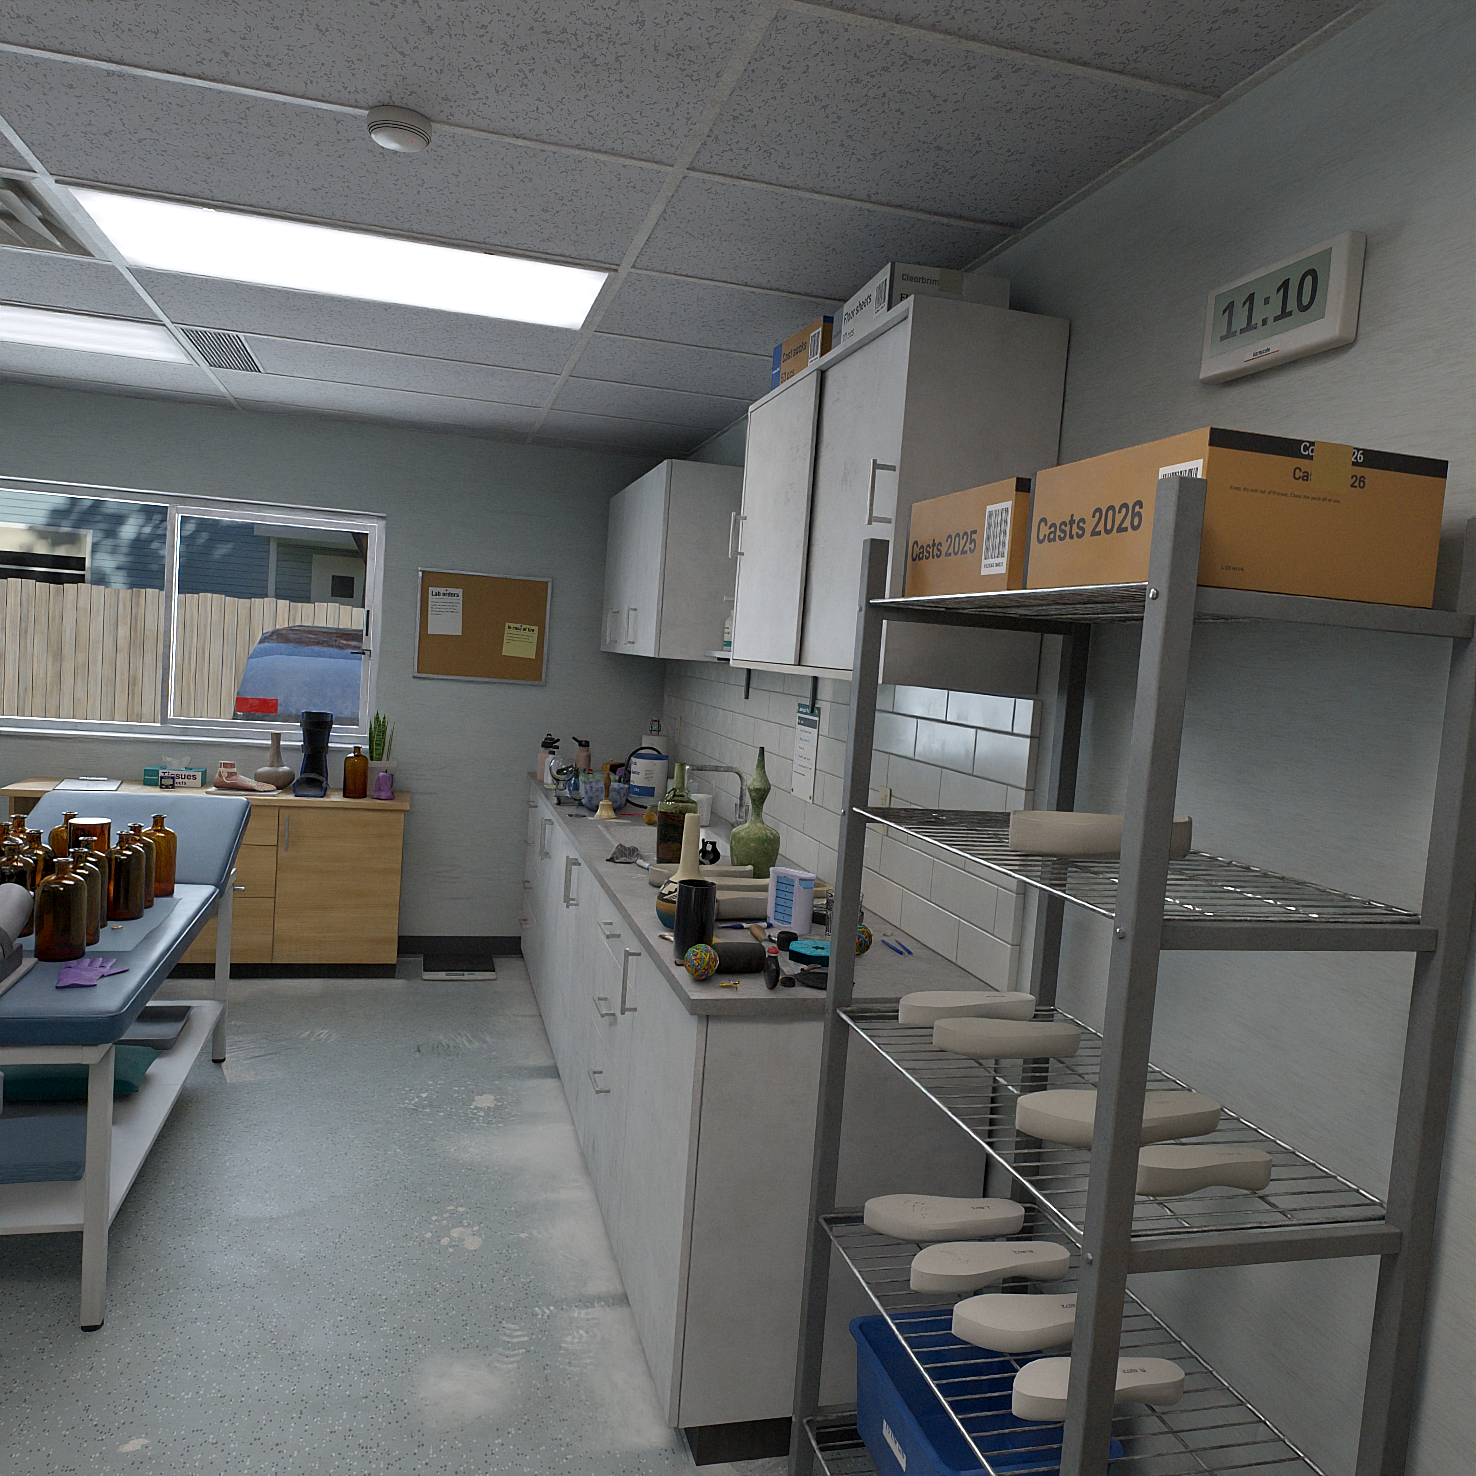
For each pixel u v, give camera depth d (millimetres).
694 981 2183
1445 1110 1280
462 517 5308
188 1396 2269
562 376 3924
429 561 5288
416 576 5279
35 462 4849
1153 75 1708
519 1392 2355
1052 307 2245
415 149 2072
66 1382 2284
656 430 4800
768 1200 2168
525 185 2301
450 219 2521
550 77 1851
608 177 2231
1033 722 2201
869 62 1733
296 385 4428
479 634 5361
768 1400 2204
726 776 4335
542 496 5392
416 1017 4584
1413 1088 1286
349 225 2596
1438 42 1397
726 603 4203
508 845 5492
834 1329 2227
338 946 4946
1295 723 1565
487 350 3662
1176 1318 1736
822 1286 1996
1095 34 1611
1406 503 1245
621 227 2493
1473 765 1248
